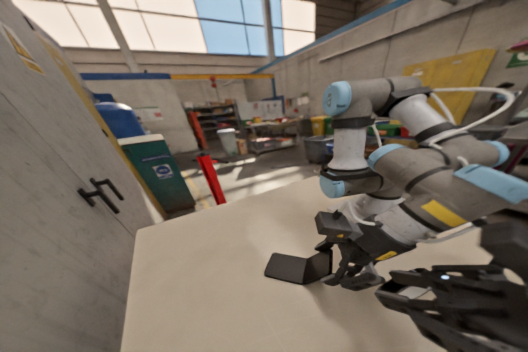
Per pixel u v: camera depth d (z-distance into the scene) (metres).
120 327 0.442
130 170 1.420
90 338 0.350
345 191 0.412
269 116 4.934
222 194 1.415
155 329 0.301
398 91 0.326
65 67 1.127
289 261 0.401
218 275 0.391
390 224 0.237
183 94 7.809
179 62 7.331
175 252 0.471
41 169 0.450
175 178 1.949
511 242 0.123
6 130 0.405
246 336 0.279
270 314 0.306
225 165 3.988
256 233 0.514
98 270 0.467
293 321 0.293
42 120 0.560
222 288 0.360
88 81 4.008
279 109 4.980
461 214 0.193
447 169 0.216
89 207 0.571
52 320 0.300
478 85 2.852
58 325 0.305
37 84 0.641
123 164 1.220
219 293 0.351
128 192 1.024
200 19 6.988
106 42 6.175
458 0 2.686
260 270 0.393
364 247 0.254
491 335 0.140
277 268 0.386
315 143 3.111
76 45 5.898
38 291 0.302
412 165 0.237
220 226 0.562
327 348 0.257
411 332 0.265
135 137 2.241
